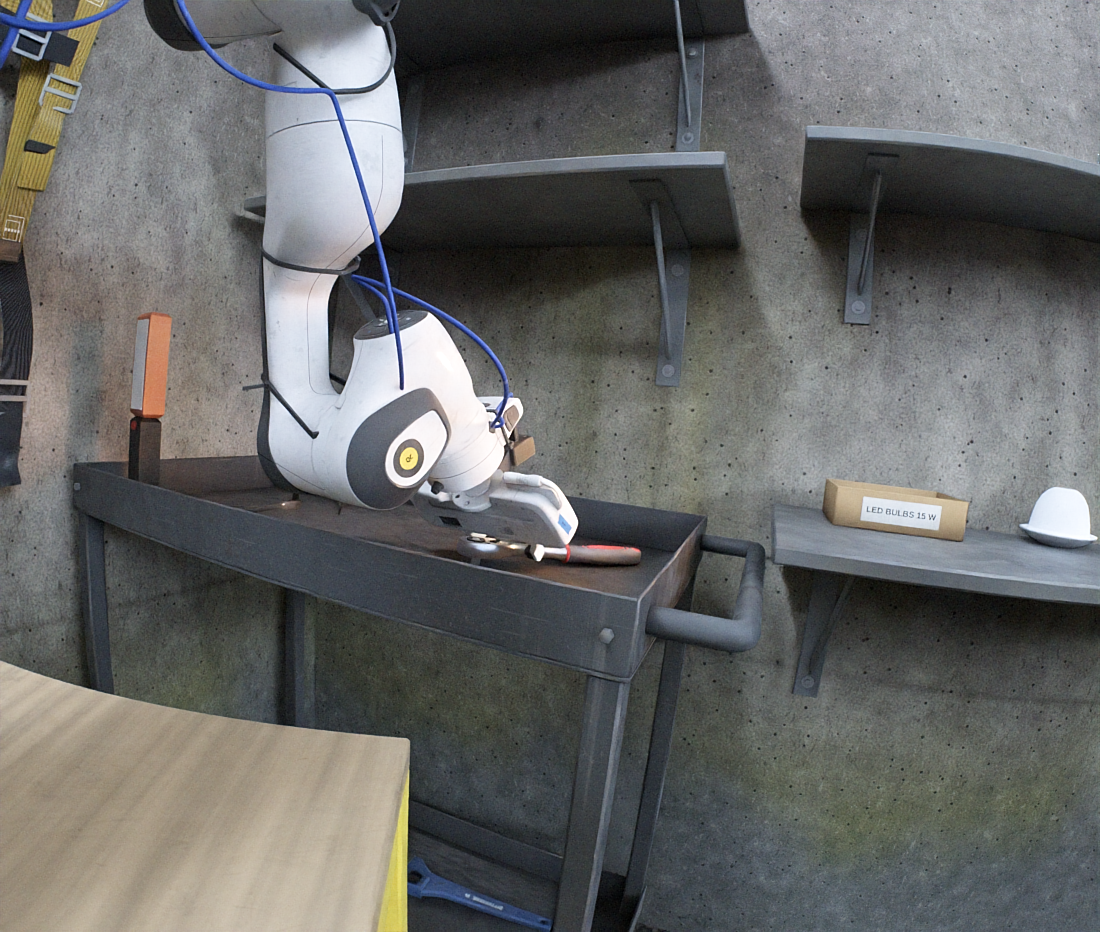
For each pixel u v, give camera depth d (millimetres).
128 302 776
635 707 988
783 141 867
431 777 1155
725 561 926
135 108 708
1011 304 749
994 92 726
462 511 650
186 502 579
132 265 771
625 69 958
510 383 1059
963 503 645
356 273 1184
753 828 912
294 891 155
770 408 894
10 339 561
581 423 1011
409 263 1134
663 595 507
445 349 509
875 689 840
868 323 829
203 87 812
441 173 748
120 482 632
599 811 420
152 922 121
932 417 803
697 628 425
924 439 808
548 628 427
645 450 970
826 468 865
